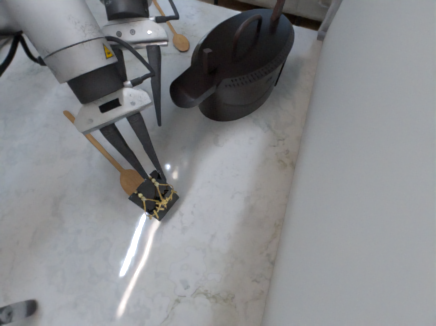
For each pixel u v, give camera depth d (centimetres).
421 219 13.9
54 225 42.3
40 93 54.0
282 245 39.9
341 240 21.9
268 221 44.3
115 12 30.1
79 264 39.9
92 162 47.6
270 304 36.1
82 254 40.6
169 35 63.6
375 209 18.4
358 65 32.1
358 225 20.0
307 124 50.6
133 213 43.8
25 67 56.9
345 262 20.1
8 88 54.2
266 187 47.1
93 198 44.6
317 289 23.3
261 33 46.0
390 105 21.1
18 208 43.3
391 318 13.7
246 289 39.5
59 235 41.7
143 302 38.1
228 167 48.5
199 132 51.6
